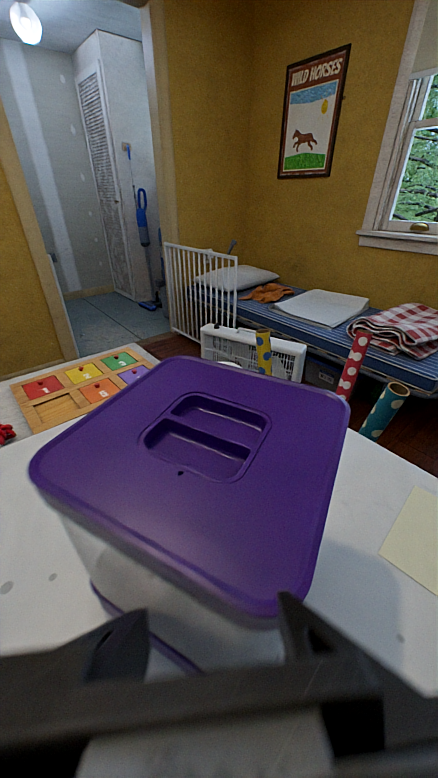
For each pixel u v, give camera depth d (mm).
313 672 55
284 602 102
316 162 1955
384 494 396
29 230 1656
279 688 53
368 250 1901
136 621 94
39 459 189
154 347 2426
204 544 144
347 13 1576
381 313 1596
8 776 53
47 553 333
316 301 1999
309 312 1825
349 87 1681
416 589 302
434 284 1691
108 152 2716
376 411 613
